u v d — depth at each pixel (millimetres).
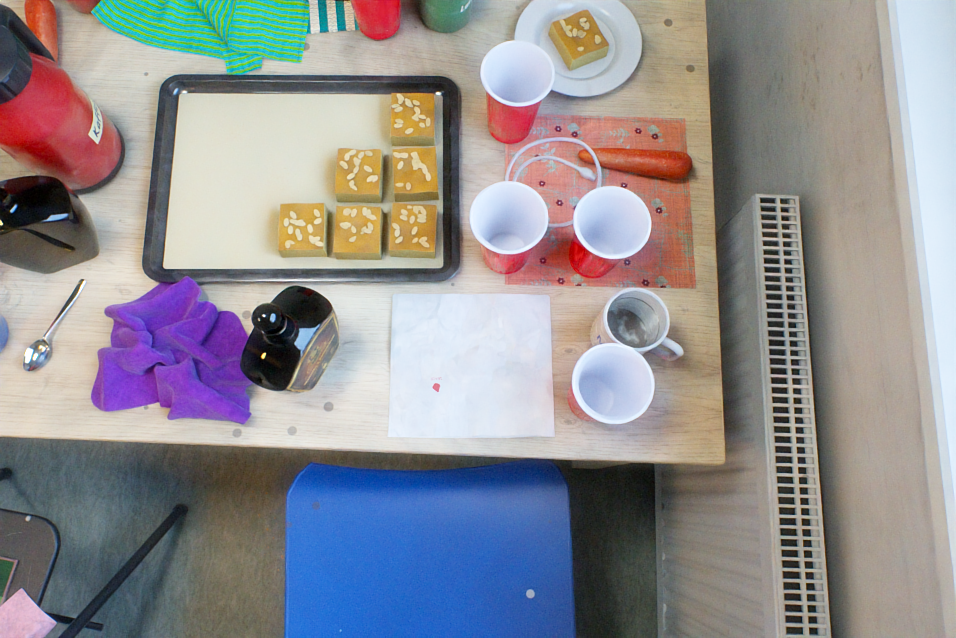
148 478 1632
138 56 1051
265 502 1628
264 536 1610
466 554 1183
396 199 997
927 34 694
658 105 1059
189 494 1626
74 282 967
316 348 847
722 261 1201
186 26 1064
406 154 991
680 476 1371
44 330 950
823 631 942
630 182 1027
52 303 959
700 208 1022
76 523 1604
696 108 1060
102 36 1057
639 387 847
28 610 1137
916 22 697
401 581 1173
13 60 780
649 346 873
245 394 917
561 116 1049
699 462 936
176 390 893
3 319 942
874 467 910
